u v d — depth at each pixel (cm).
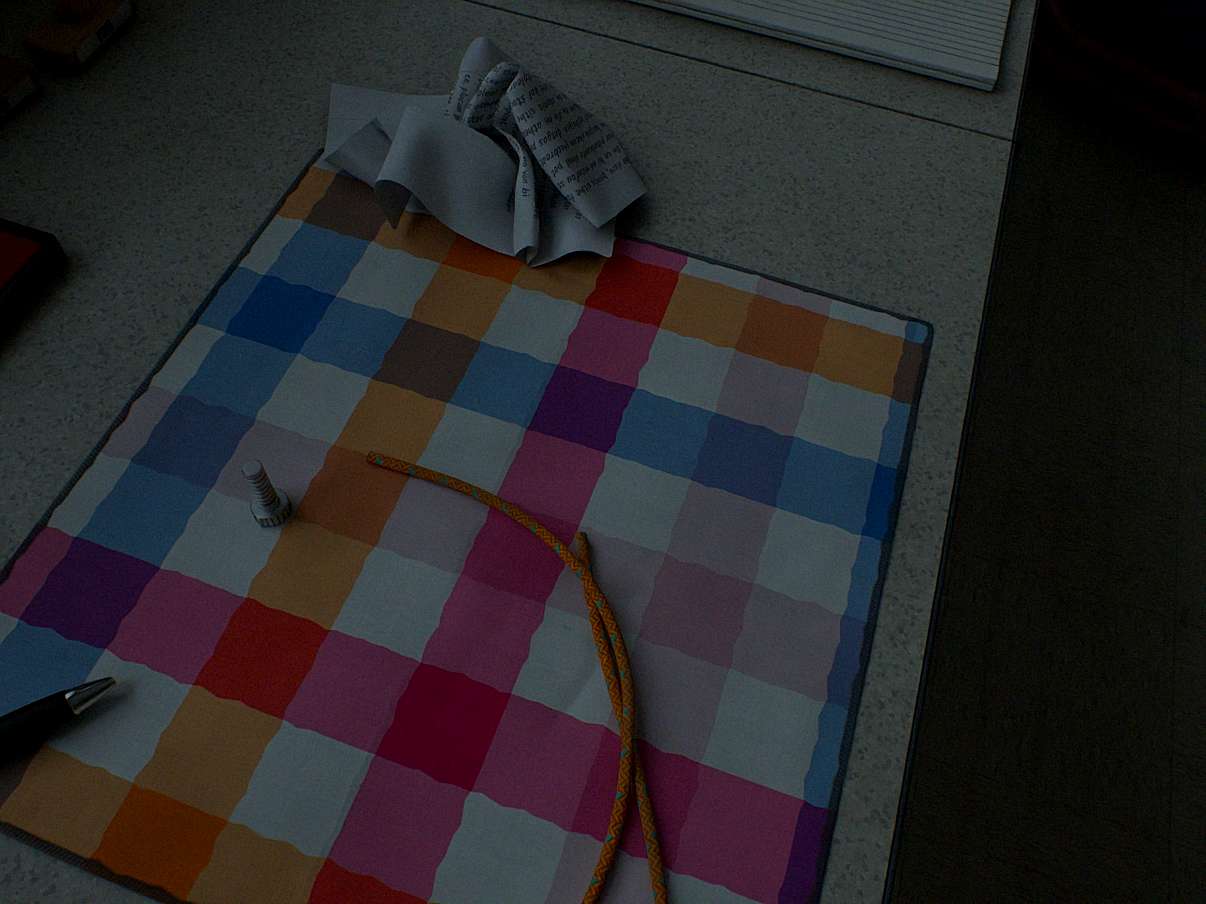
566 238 47.4
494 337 45.6
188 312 45.7
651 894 33.2
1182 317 163.6
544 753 35.5
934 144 54.4
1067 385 154.8
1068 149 185.0
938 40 58.4
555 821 34.3
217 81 54.4
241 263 47.3
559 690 36.7
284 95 54.1
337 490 40.9
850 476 42.4
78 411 42.5
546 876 33.3
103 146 51.3
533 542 39.9
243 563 39.0
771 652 38.0
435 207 46.9
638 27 58.8
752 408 44.1
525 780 35.0
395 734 35.6
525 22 58.6
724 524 40.9
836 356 45.9
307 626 37.7
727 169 52.6
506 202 49.3
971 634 131.4
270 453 41.7
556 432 42.9
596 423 43.3
